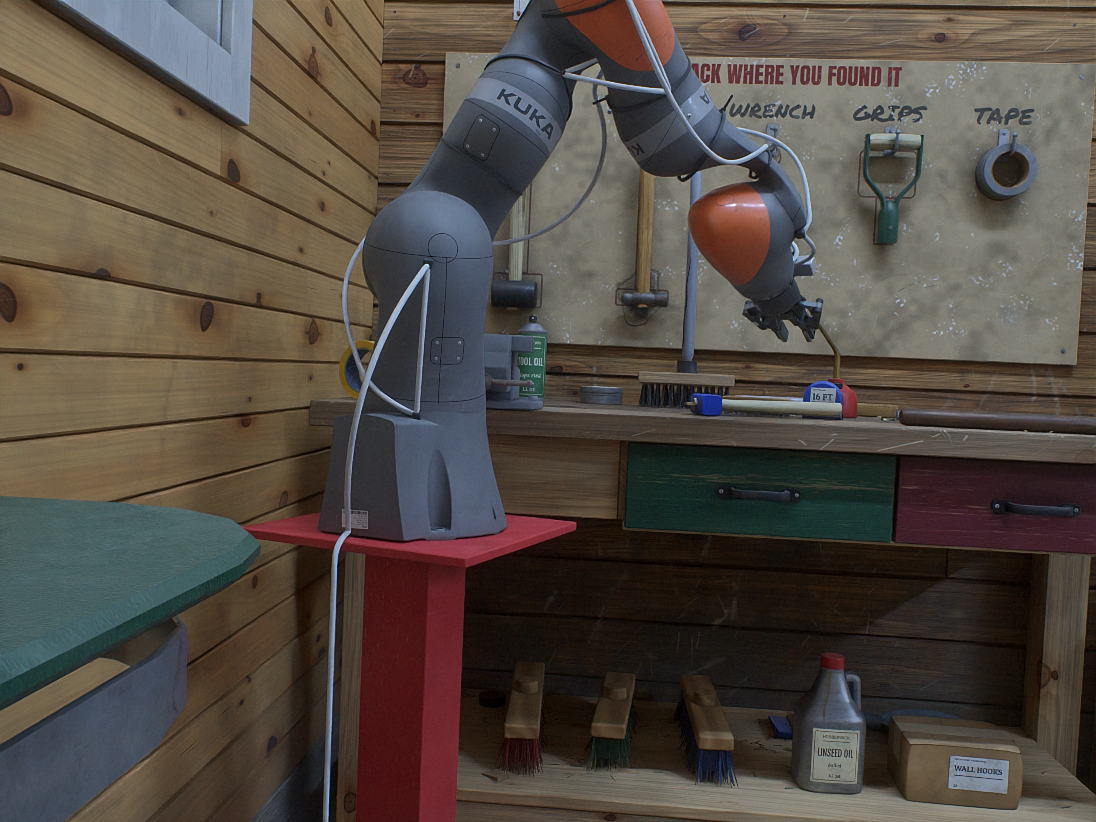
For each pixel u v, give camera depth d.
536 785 1.768
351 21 2.003
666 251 2.205
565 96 1.312
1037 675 2.112
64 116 1.011
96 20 1.030
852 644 2.222
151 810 1.281
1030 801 1.792
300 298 1.771
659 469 1.675
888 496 1.645
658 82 1.320
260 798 1.688
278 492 1.705
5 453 0.941
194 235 1.327
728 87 2.179
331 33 1.877
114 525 0.364
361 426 1.201
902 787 1.790
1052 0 2.133
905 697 2.217
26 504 0.404
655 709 2.197
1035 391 2.167
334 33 1.895
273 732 1.738
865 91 2.155
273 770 1.748
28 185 0.957
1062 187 2.129
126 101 1.134
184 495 1.335
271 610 1.705
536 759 1.821
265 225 1.584
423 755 1.279
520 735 1.805
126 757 0.291
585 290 2.223
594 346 2.244
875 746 2.031
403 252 1.205
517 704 1.915
